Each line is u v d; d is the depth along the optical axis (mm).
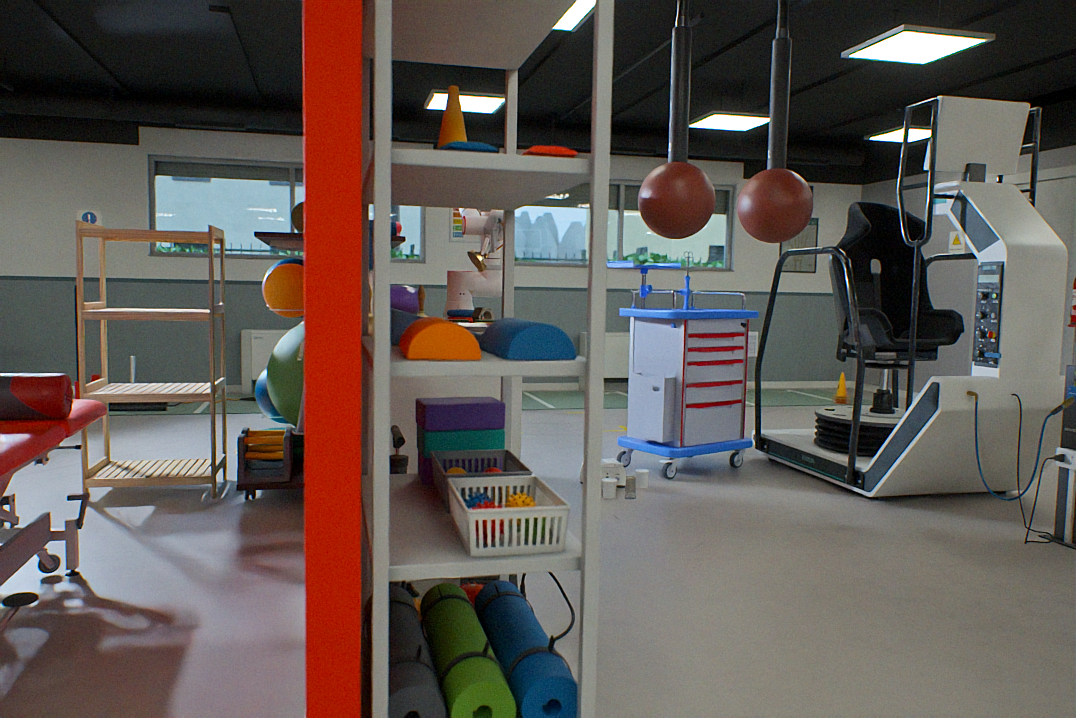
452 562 1702
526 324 1755
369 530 1913
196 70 7072
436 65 6757
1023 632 2751
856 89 7264
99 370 8071
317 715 1599
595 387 1704
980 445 4202
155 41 6243
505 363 1687
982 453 4265
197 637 2582
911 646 2623
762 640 2645
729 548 3592
